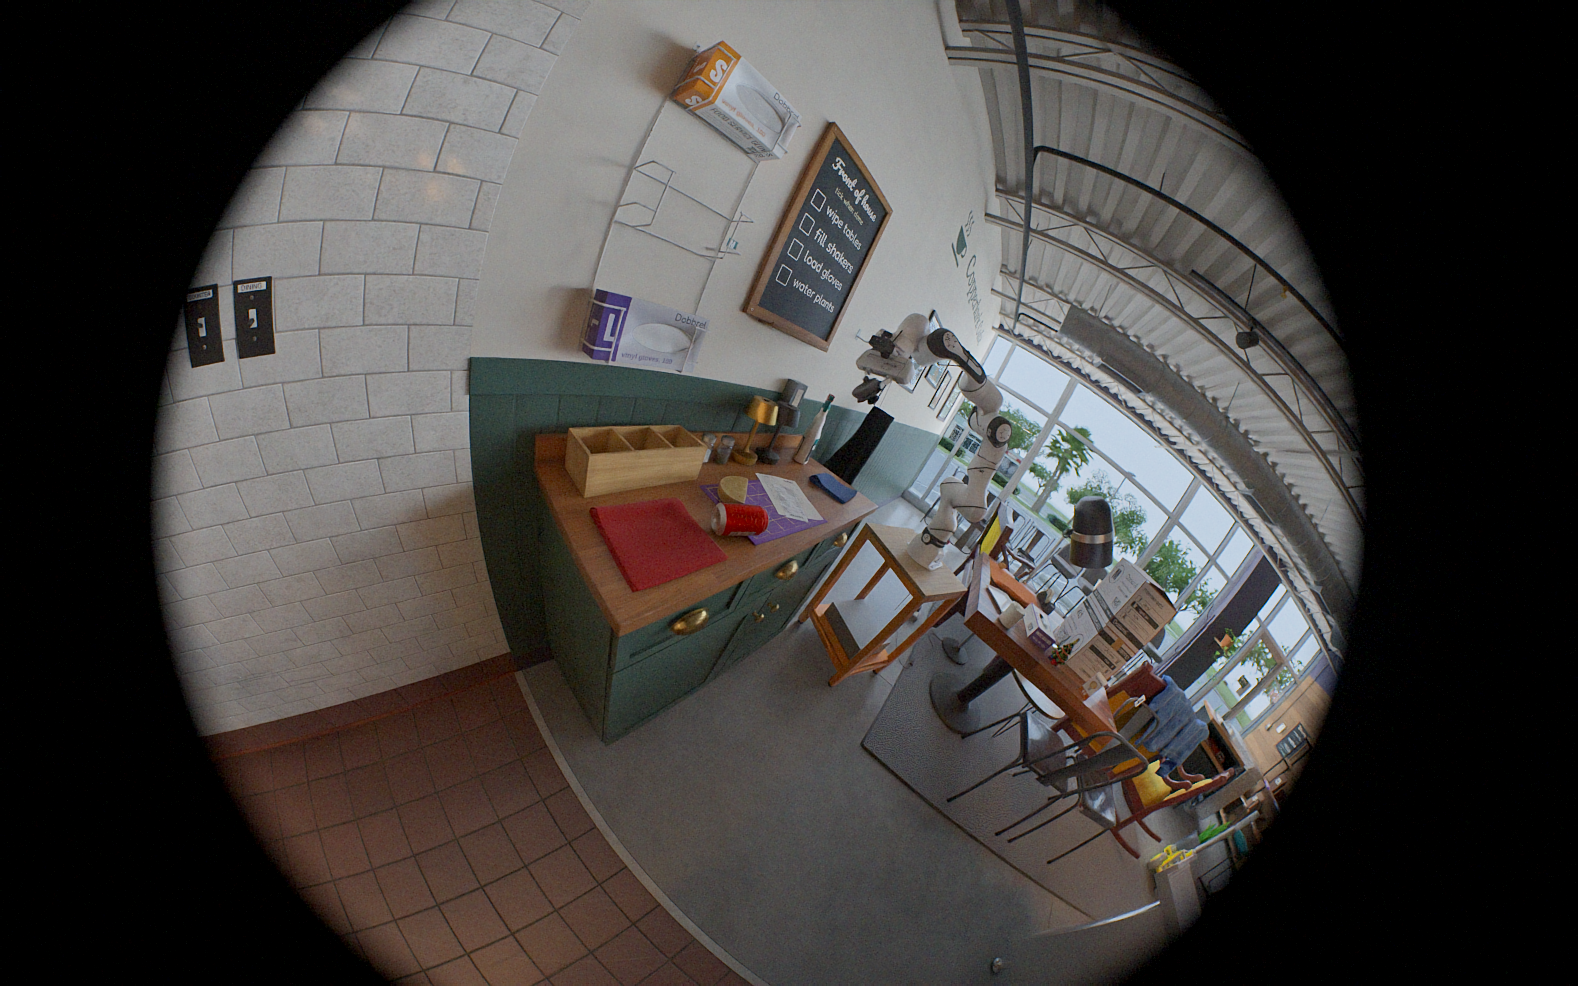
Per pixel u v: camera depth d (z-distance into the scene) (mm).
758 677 1345
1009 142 730
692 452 723
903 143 611
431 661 593
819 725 1223
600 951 280
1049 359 2622
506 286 361
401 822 291
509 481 573
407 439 361
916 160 692
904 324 874
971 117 631
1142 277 863
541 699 871
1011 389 3374
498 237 301
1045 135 560
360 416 273
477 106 135
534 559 736
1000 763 1201
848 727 1253
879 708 1395
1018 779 1109
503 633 776
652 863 573
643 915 420
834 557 1245
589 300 477
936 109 544
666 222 470
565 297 446
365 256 165
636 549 511
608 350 502
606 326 476
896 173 695
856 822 858
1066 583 2883
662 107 290
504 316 389
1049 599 1401
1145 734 713
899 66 371
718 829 736
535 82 155
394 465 358
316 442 219
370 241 158
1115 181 488
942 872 671
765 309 768
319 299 138
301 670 240
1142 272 832
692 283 602
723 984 273
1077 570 2847
